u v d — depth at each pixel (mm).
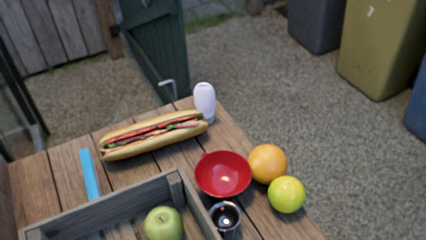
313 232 667
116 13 3113
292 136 2011
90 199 650
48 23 2310
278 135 2016
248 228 680
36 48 2378
